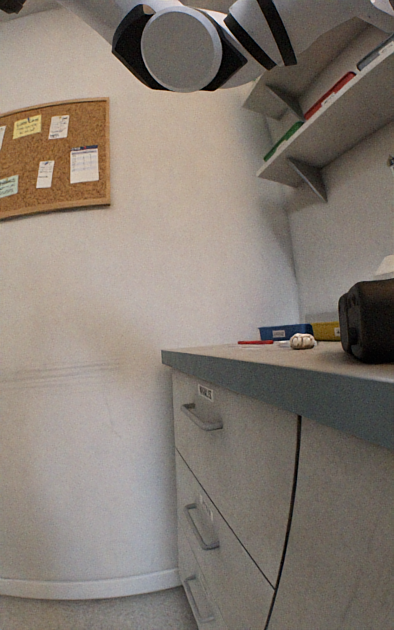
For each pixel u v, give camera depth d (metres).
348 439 0.173
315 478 0.214
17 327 0.794
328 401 0.170
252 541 0.337
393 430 0.105
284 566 0.249
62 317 0.820
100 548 0.871
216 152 0.888
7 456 0.801
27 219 0.781
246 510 0.363
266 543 0.298
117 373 0.858
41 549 0.831
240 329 0.929
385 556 0.109
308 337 0.373
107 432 0.860
